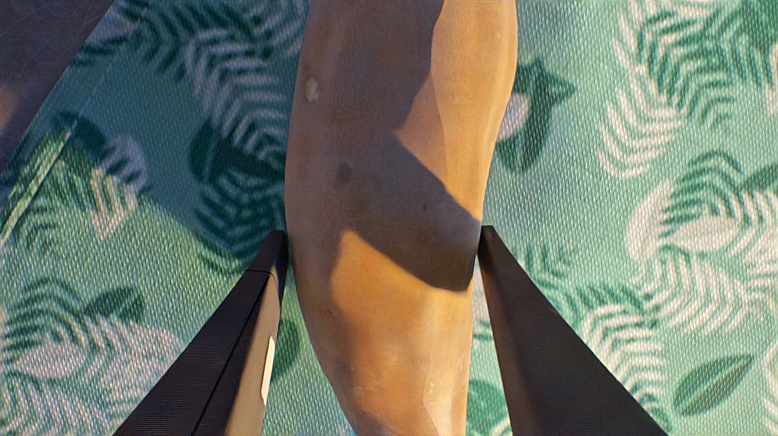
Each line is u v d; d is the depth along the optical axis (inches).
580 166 6.58
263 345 4.39
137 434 3.40
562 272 6.74
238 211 6.45
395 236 4.49
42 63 6.16
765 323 6.96
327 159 4.47
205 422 3.47
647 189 6.65
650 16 6.38
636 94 6.49
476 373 6.86
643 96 6.50
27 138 6.22
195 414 3.53
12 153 6.24
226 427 3.48
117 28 6.11
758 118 6.60
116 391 6.67
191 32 6.16
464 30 4.34
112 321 6.55
